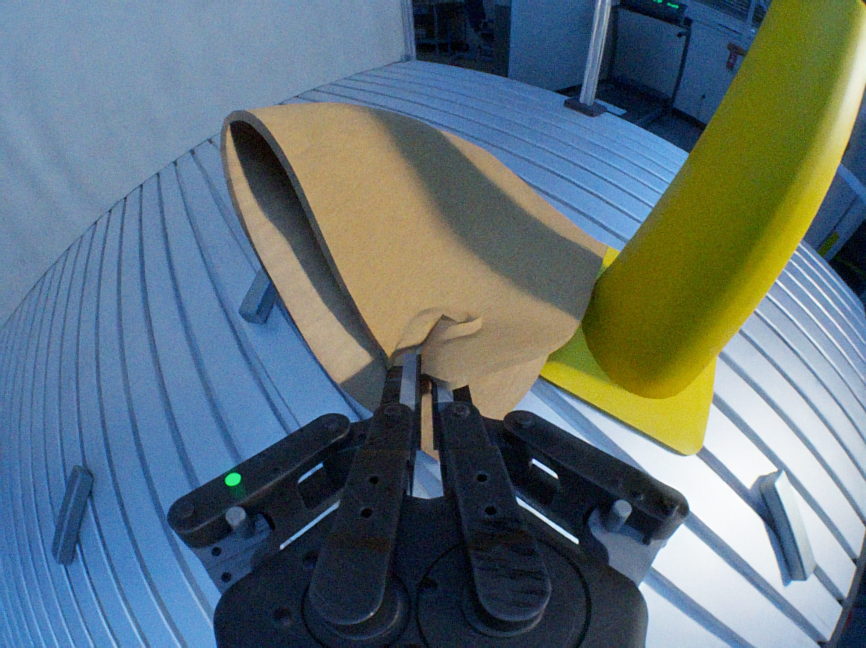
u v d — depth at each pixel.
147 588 0.103
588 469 0.067
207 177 0.404
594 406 0.169
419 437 0.105
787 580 0.068
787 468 0.118
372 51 0.597
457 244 0.161
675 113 2.498
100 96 0.266
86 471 0.140
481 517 0.052
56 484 0.131
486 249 0.170
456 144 0.195
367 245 0.120
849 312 0.175
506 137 0.361
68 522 0.105
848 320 0.170
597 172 0.313
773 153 0.056
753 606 0.070
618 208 0.279
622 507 0.054
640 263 0.137
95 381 0.195
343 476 0.086
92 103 0.261
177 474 0.155
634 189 0.295
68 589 0.077
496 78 0.532
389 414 0.089
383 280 0.126
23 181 0.215
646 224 0.136
